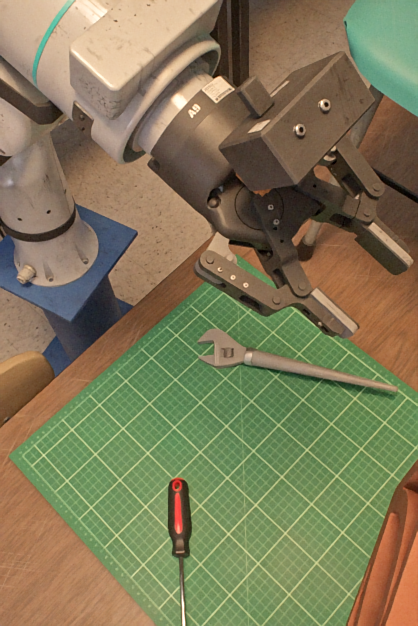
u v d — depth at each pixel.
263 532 0.819
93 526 0.836
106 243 1.236
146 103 0.377
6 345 1.821
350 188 0.444
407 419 0.879
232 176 0.405
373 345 0.938
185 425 0.894
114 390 0.926
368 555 0.799
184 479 0.858
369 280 0.991
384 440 0.867
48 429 0.904
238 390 0.914
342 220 0.439
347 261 1.010
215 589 0.791
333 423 0.883
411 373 0.913
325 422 0.884
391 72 0.645
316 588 0.784
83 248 1.187
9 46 0.399
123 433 0.894
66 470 0.874
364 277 0.994
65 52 0.380
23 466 0.880
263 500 0.839
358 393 0.901
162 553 0.815
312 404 0.898
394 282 0.987
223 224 0.404
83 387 0.934
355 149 0.428
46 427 0.906
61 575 0.812
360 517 0.821
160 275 1.902
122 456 0.879
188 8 0.365
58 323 1.338
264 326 0.961
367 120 0.773
